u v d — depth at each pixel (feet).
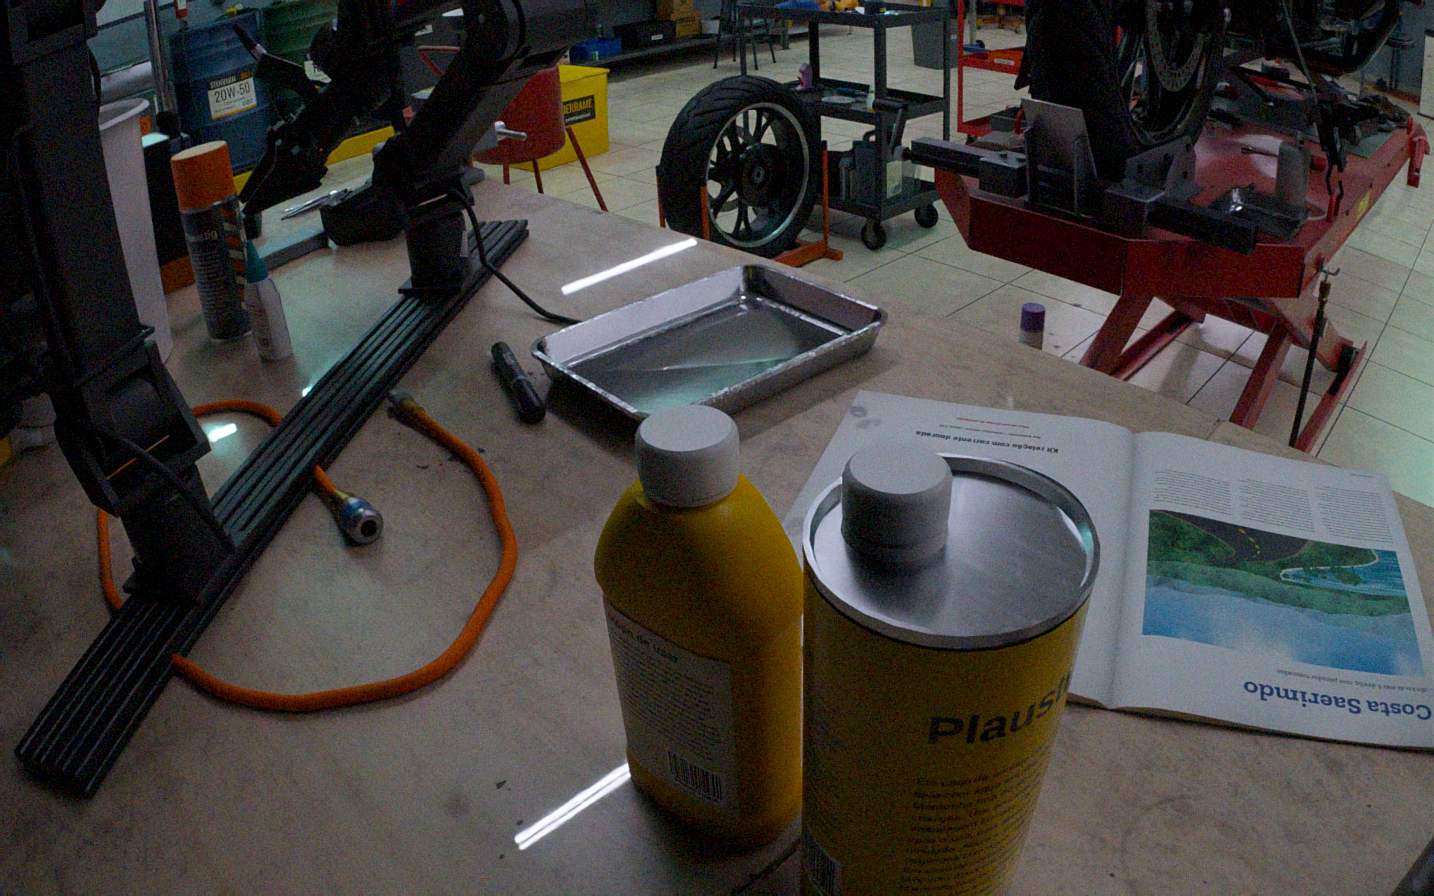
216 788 1.401
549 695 1.606
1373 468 6.984
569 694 1.607
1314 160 5.723
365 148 17.813
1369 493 1.913
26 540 2.026
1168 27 4.399
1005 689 0.848
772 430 2.311
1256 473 2.022
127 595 1.843
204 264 2.821
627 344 2.727
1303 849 1.180
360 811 1.381
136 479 1.666
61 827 1.281
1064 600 0.856
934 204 12.869
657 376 2.559
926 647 0.827
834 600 0.871
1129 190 4.282
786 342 2.695
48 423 2.549
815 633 0.933
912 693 0.858
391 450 2.319
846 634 0.876
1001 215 4.645
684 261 3.281
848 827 1.009
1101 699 1.497
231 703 1.577
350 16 2.633
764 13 10.876
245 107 15.901
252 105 16.035
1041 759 0.962
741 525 1.106
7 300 1.613
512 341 2.811
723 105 9.489
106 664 1.554
